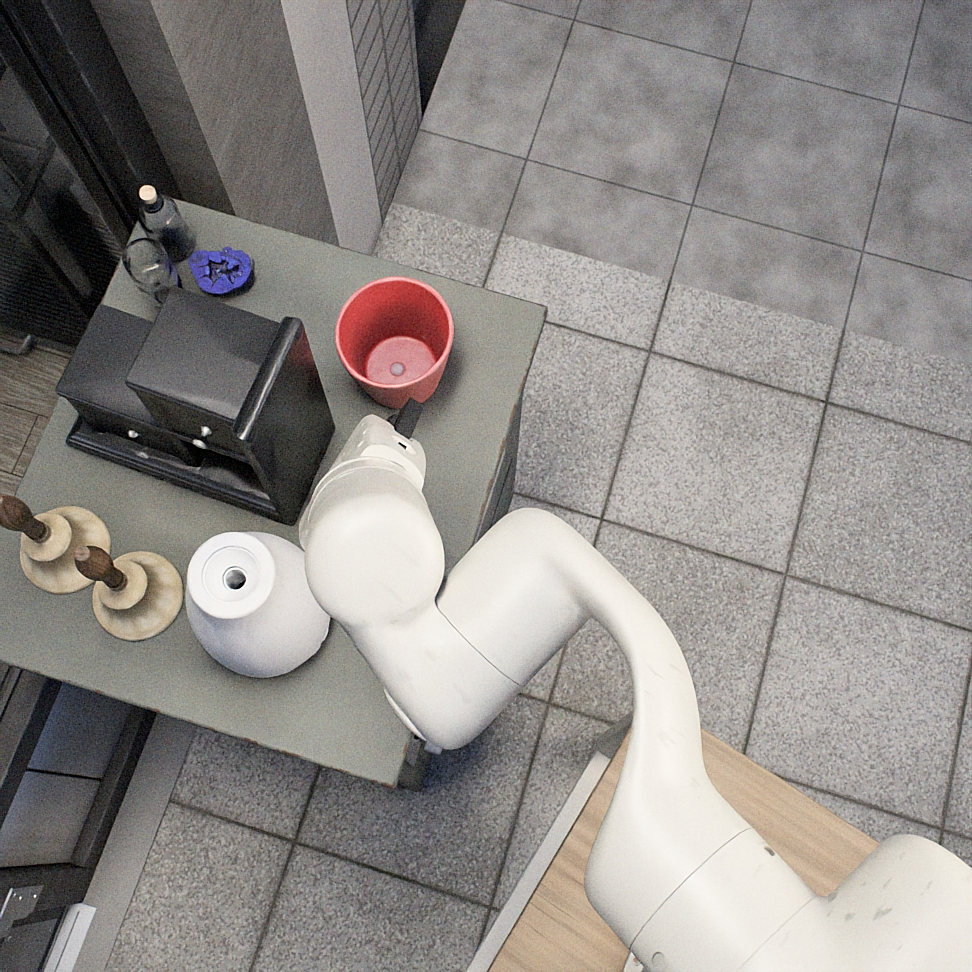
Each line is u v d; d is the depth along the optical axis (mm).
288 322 882
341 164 1625
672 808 546
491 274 1944
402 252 1955
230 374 889
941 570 1798
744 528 1816
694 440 1859
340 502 604
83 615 1046
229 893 1653
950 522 1821
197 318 903
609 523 1817
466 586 617
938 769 1709
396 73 1774
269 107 1287
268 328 902
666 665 578
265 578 888
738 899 521
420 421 1103
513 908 1524
